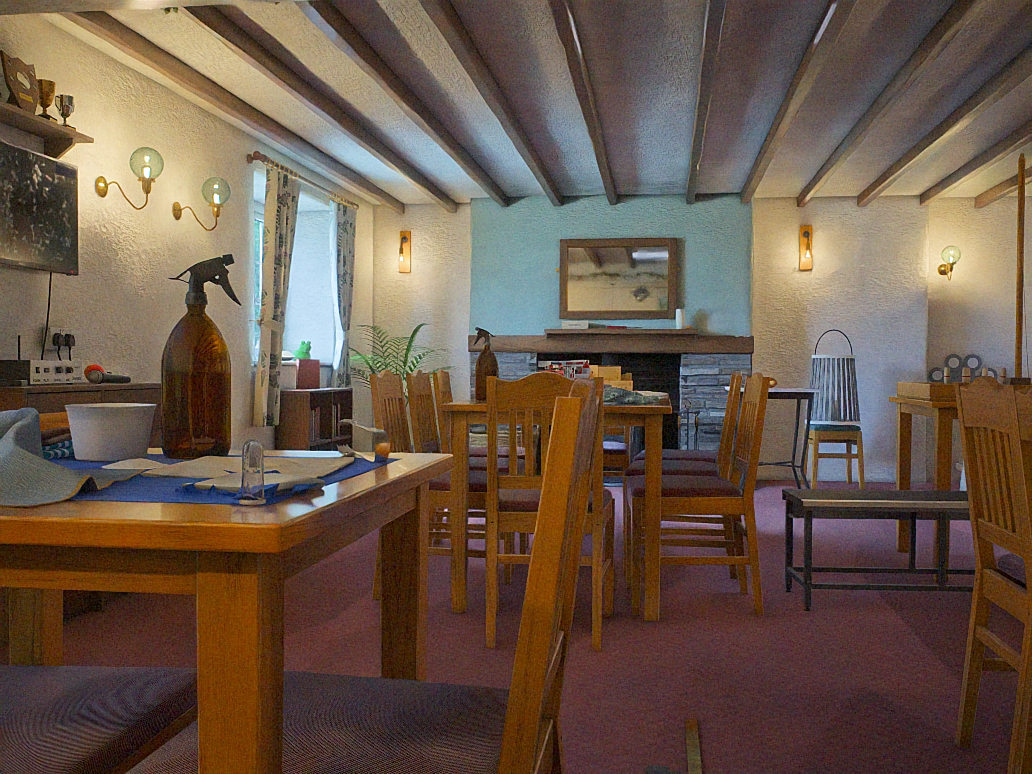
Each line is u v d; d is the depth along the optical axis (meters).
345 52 4.079
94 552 0.899
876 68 4.528
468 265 8.314
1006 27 3.978
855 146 5.737
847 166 6.721
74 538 0.863
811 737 2.413
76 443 1.346
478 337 3.946
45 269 3.807
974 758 2.290
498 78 4.721
